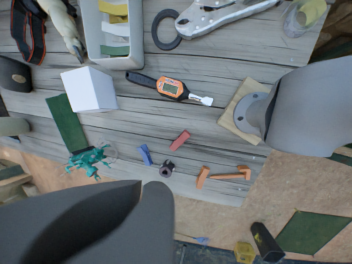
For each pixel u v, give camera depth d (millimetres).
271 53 177
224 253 1816
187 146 267
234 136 239
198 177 279
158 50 206
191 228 1705
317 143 82
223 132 241
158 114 252
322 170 1020
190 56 201
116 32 188
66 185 1950
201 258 2010
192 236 1781
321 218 1222
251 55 183
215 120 235
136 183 69
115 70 230
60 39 229
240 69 194
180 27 170
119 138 295
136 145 293
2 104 336
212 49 191
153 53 213
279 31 164
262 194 1247
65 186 1970
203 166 272
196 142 260
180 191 324
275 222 1368
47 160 1787
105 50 196
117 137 295
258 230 1303
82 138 320
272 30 166
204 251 1894
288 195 1190
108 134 297
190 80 216
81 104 208
